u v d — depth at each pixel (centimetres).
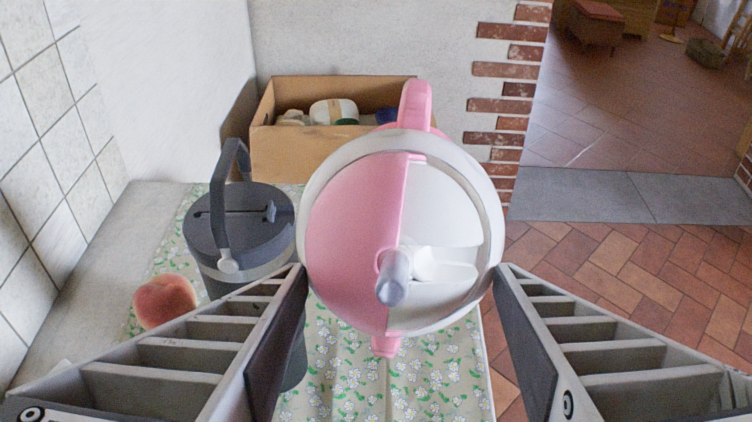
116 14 73.6
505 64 163.3
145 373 7.7
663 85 344.7
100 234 71.0
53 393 7.2
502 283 12.3
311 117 147.8
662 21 488.4
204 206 38.7
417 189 10.9
